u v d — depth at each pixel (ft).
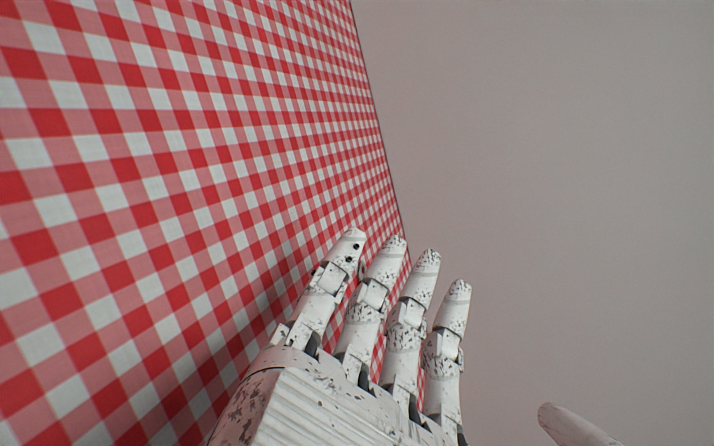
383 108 1.120
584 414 1.196
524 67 0.952
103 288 0.305
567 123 0.957
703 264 0.946
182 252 0.384
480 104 1.018
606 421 1.176
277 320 0.517
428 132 1.093
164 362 0.346
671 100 0.865
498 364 1.253
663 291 0.999
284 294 0.542
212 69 0.471
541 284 1.114
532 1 0.902
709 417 1.058
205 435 0.377
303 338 0.356
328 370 0.307
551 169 1.004
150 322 0.339
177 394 0.354
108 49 0.342
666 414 1.100
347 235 0.494
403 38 1.036
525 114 0.985
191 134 0.421
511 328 1.194
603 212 0.991
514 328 1.191
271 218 0.541
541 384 1.218
